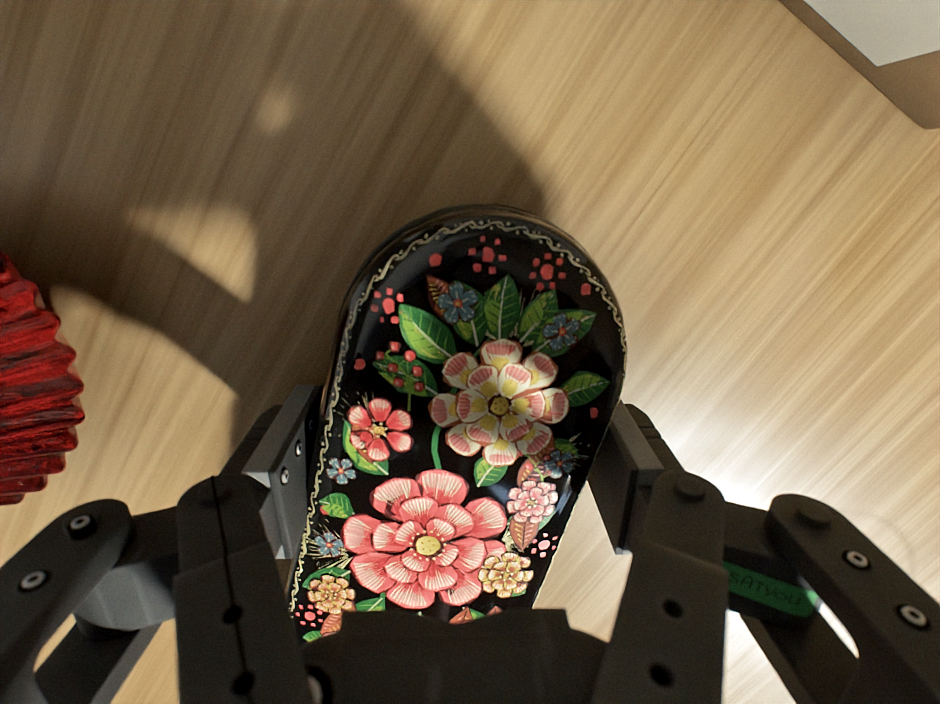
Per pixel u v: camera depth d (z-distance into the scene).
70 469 0.135
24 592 0.064
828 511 0.078
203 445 0.134
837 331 0.128
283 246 0.116
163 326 0.122
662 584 0.061
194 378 0.127
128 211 0.112
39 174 0.109
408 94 0.106
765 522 0.082
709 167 0.113
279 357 0.126
